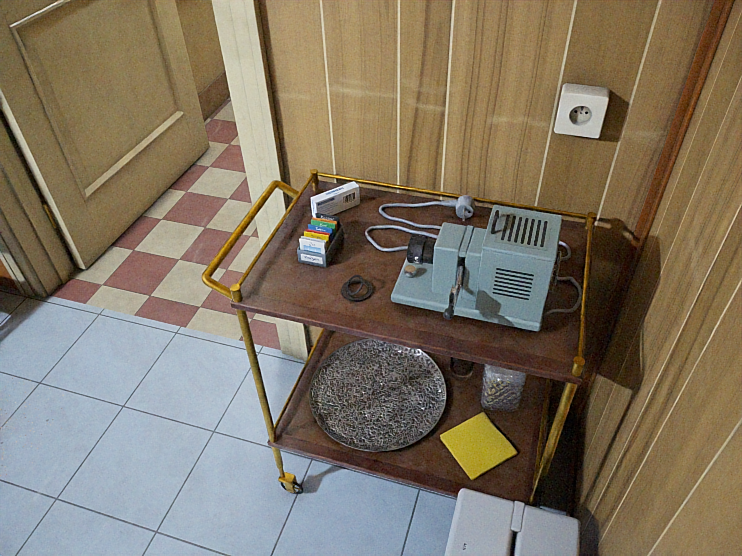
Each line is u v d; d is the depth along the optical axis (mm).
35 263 2080
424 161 1312
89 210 2207
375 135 1307
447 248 990
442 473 1357
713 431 650
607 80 1082
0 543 1524
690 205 936
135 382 1879
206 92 3021
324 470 1644
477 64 1135
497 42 1097
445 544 1491
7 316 2102
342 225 1209
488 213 1275
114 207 2329
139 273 2243
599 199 1244
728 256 713
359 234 1236
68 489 1625
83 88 2066
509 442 1397
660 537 761
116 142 2271
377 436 1426
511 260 936
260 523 1542
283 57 1249
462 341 1022
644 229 1245
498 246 934
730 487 577
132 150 2369
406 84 1206
